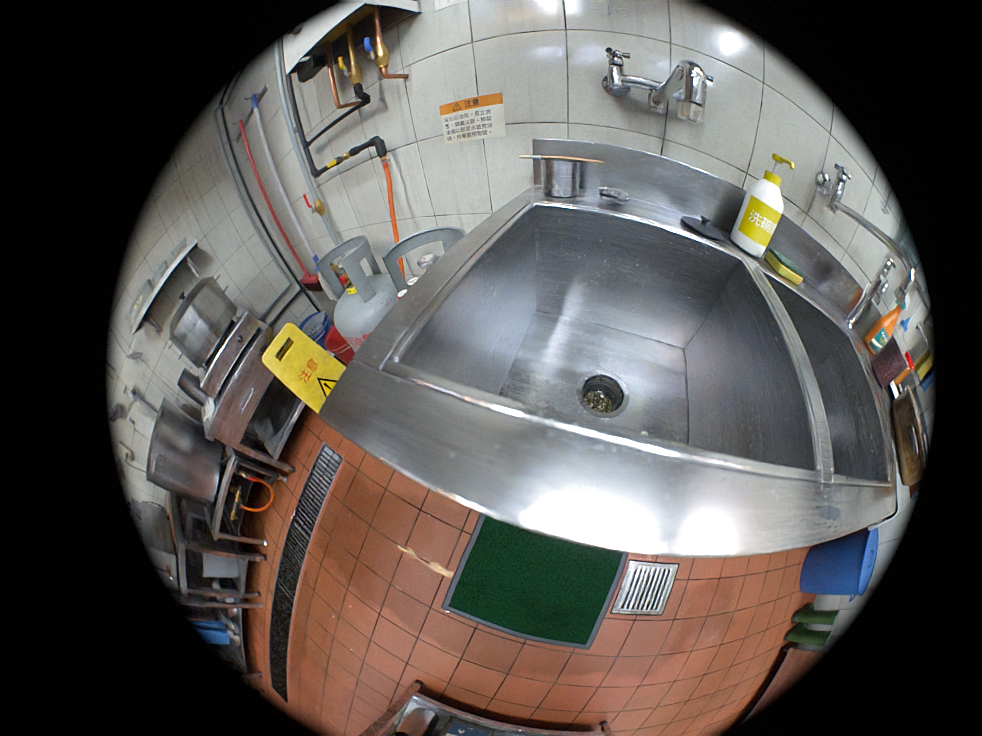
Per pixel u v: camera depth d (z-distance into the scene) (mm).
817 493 71
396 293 741
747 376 242
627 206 354
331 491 840
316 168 406
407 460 126
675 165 285
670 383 455
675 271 361
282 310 1051
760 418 196
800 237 215
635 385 458
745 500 93
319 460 946
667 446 122
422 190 524
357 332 686
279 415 858
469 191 507
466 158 422
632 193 383
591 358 501
